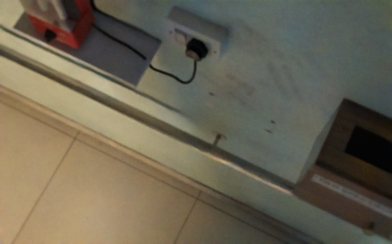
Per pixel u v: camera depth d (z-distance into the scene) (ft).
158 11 3.474
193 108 4.858
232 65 3.672
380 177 3.168
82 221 7.732
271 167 5.340
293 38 2.992
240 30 3.192
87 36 3.880
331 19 2.666
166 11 3.421
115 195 7.841
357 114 3.289
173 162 7.227
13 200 7.840
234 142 5.182
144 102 5.404
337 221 5.977
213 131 5.176
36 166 7.991
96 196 7.840
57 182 7.912
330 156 3.211
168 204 7.790
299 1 2.658
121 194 7.844
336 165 3.194
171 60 4.101
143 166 7.968
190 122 5.276
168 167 7.620
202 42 3.301
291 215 6.749
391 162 3.812
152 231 7.675
